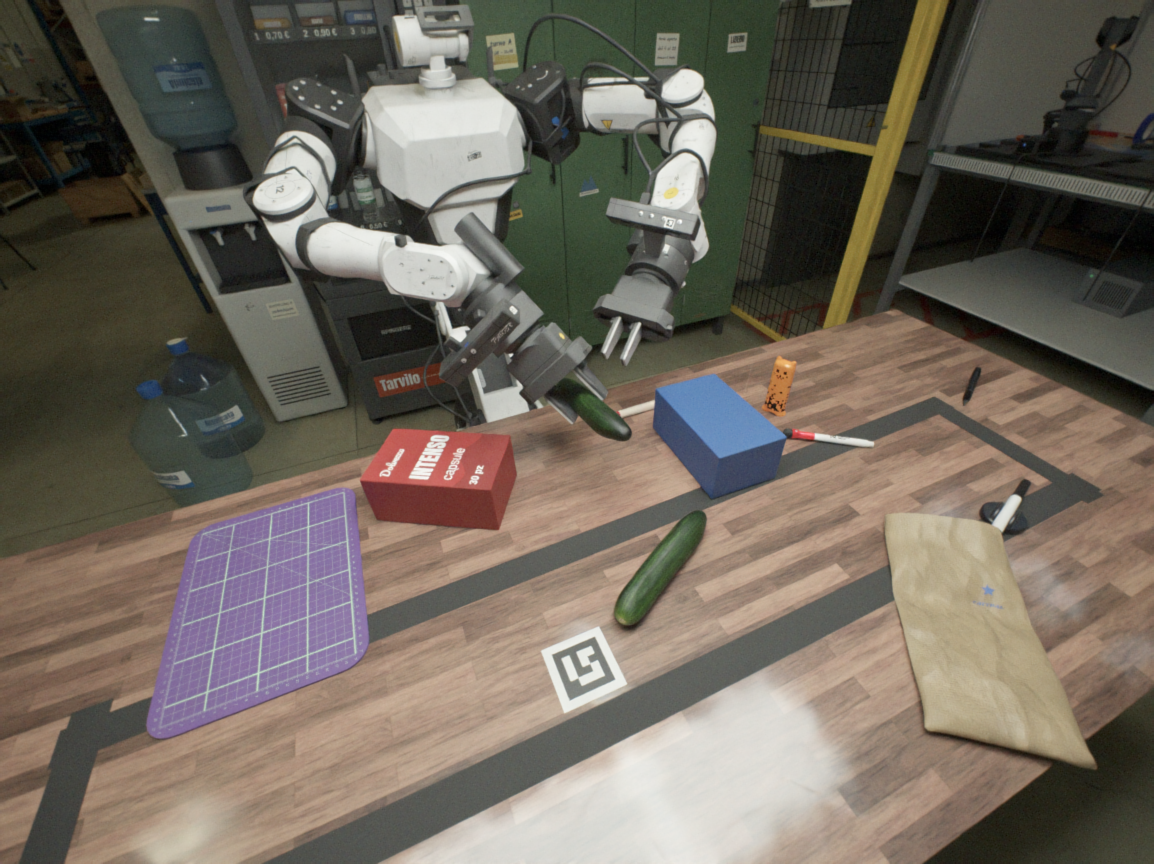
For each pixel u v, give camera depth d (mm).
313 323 2002
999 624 529
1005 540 623
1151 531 623
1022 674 475
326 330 2212
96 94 9530
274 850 408
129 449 2107
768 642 533
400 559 640
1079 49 2225
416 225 943
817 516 667
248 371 2587
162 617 586
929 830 401
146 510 1816
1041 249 3011
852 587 581
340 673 525
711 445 669
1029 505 666
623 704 490
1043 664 486
